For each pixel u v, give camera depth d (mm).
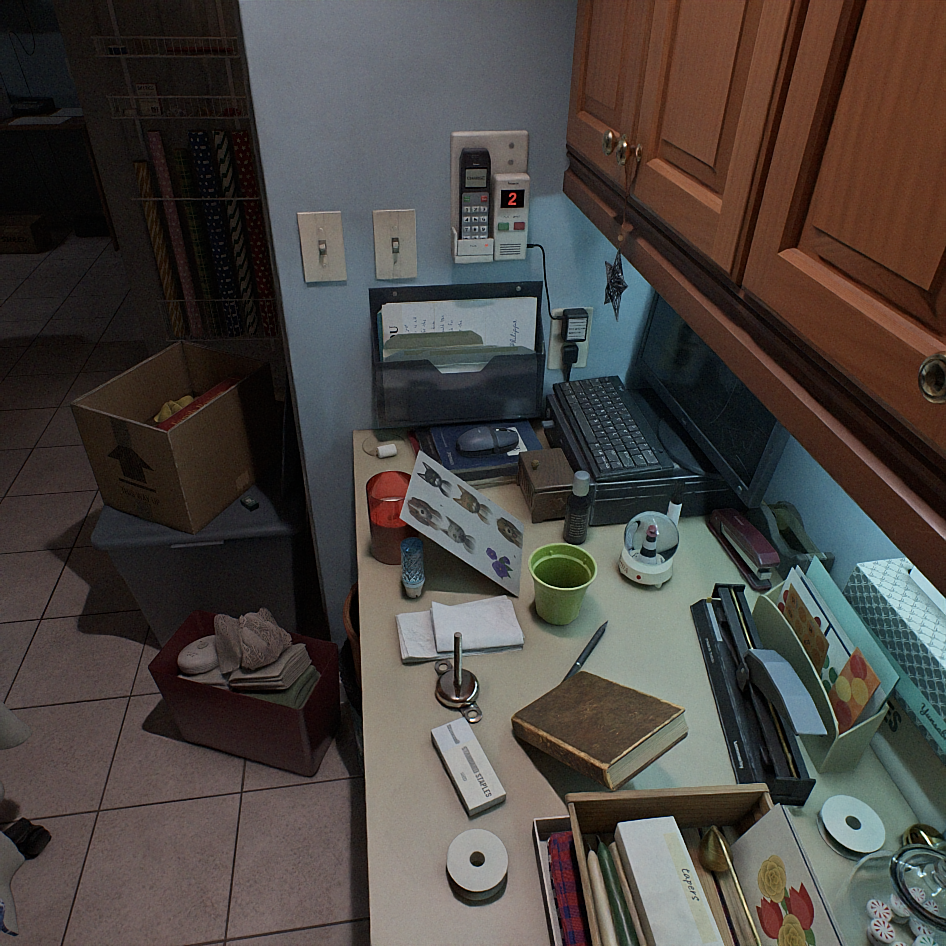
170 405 1819
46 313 3803
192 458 1628
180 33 2389
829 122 523
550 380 1419
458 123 1125
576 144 1084
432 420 1431
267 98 1066
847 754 815
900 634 770
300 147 1111
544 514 1184
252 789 1669
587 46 1021
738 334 681
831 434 549
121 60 2416
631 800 709
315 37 1031
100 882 1497
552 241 1257
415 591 1038
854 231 494
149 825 1596
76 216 4753
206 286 2816
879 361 478
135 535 1707
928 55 420
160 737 1774
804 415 581
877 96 463
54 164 4772
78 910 1453
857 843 749
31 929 1424
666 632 1004
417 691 918
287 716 1542
